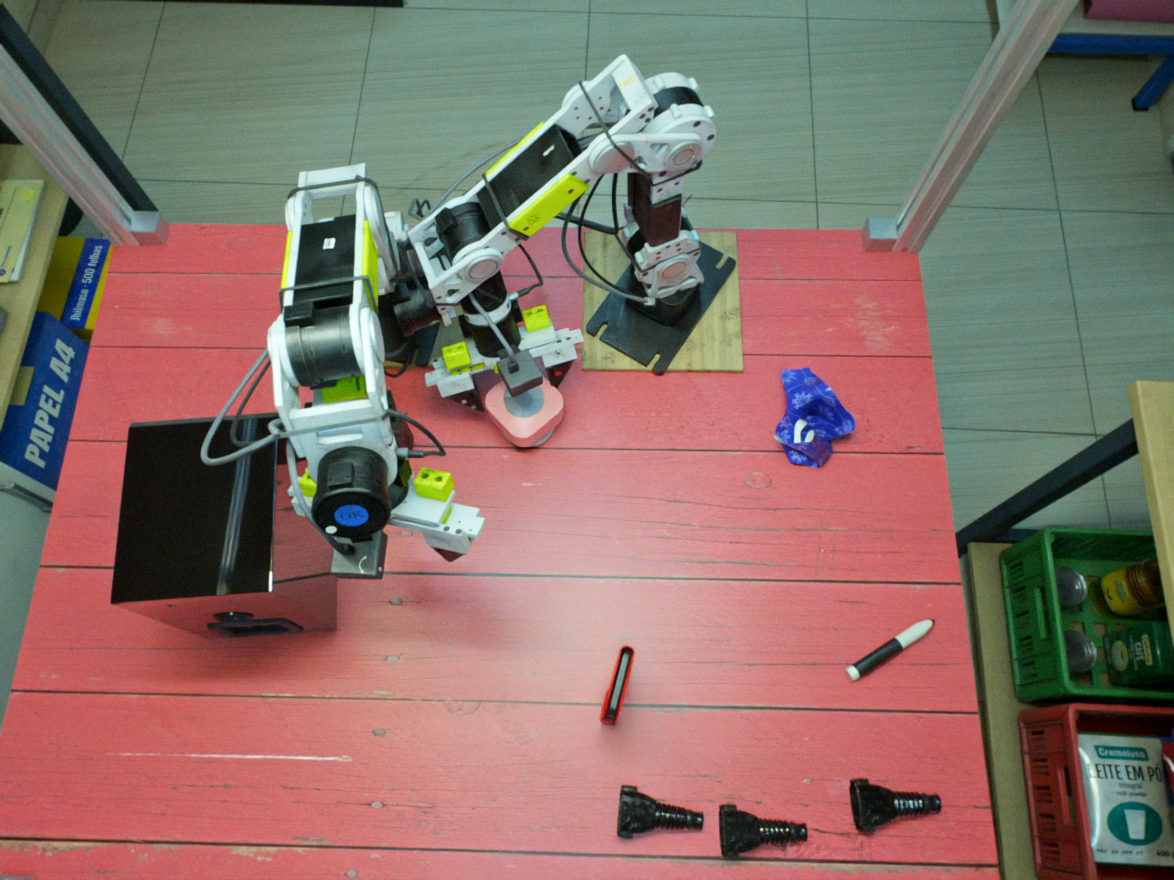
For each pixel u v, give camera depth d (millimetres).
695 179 2299
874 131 2340
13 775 1086
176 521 927
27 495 1489
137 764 1088
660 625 1133
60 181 1198
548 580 1156
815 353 1260
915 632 1106
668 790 1065
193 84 2439
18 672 1129
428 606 1147
